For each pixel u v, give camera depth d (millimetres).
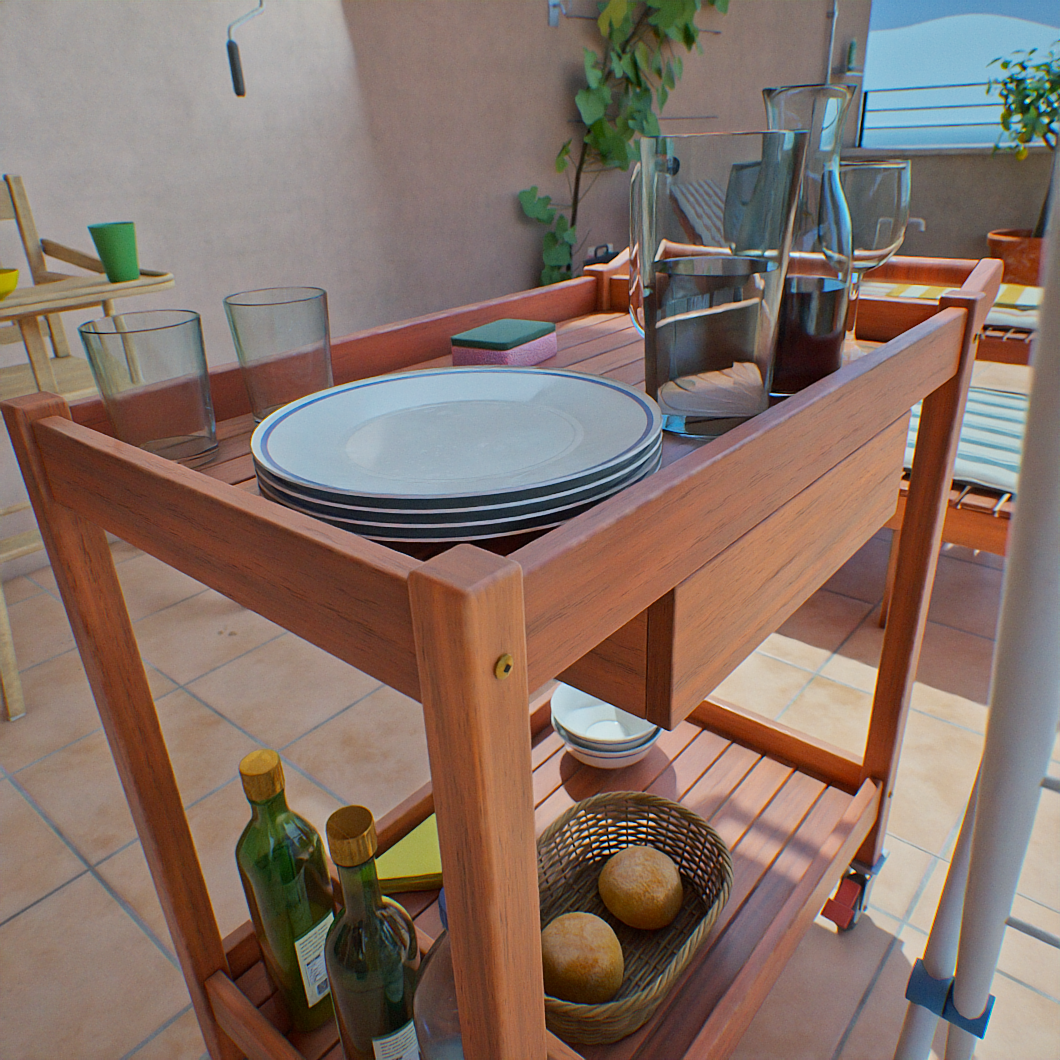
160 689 1637
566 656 375
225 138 2232
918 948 1060
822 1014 987
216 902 1169
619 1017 723
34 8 1837
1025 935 1071
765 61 4265
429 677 335
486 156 2964
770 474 503
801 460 536
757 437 476
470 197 2954
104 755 1464
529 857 382
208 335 2333
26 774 1428
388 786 1365
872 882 1077
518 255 3216
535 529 420
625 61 3274
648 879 857
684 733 1152
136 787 689
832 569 642
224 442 624
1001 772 229
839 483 604
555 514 448
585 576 371
